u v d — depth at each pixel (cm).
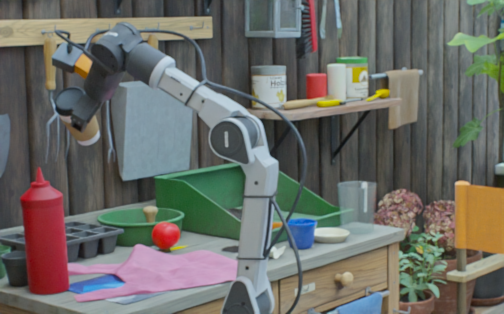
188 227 249.2
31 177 236.5
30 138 235.0
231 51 282.2
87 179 246.9
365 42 330.1
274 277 211.6
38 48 233.2
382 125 341.3
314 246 230.9
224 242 237.0
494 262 280.9
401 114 337.6
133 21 251.5
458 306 273.0
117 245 235.1
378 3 334.8
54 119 238.1
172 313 192.0
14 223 231.9
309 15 291.5
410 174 359.0
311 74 303.7
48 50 229.0
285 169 304.2
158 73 163.9
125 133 247.7
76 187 245.0
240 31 284.3
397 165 350.6
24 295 194.4
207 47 274.8
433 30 360.9
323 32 304.0
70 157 243.5
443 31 368.1
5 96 227.4
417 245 303.3
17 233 227.0
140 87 248.4
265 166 160.1
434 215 320.4
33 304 192.0
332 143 320.0
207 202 243.8
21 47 230.0
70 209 245.6
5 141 221.9
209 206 243.5
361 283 238.4
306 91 302.3
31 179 236.6
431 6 359.0
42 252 192.7
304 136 310.1
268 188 160.9
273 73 280.6
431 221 318.0
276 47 297.5
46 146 230.3
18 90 230.0
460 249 270.6
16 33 225.8
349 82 310.8
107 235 225.4
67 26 236.3
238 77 285.0
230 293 163.0
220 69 279.9
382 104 304.1
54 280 194.1
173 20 261.7
